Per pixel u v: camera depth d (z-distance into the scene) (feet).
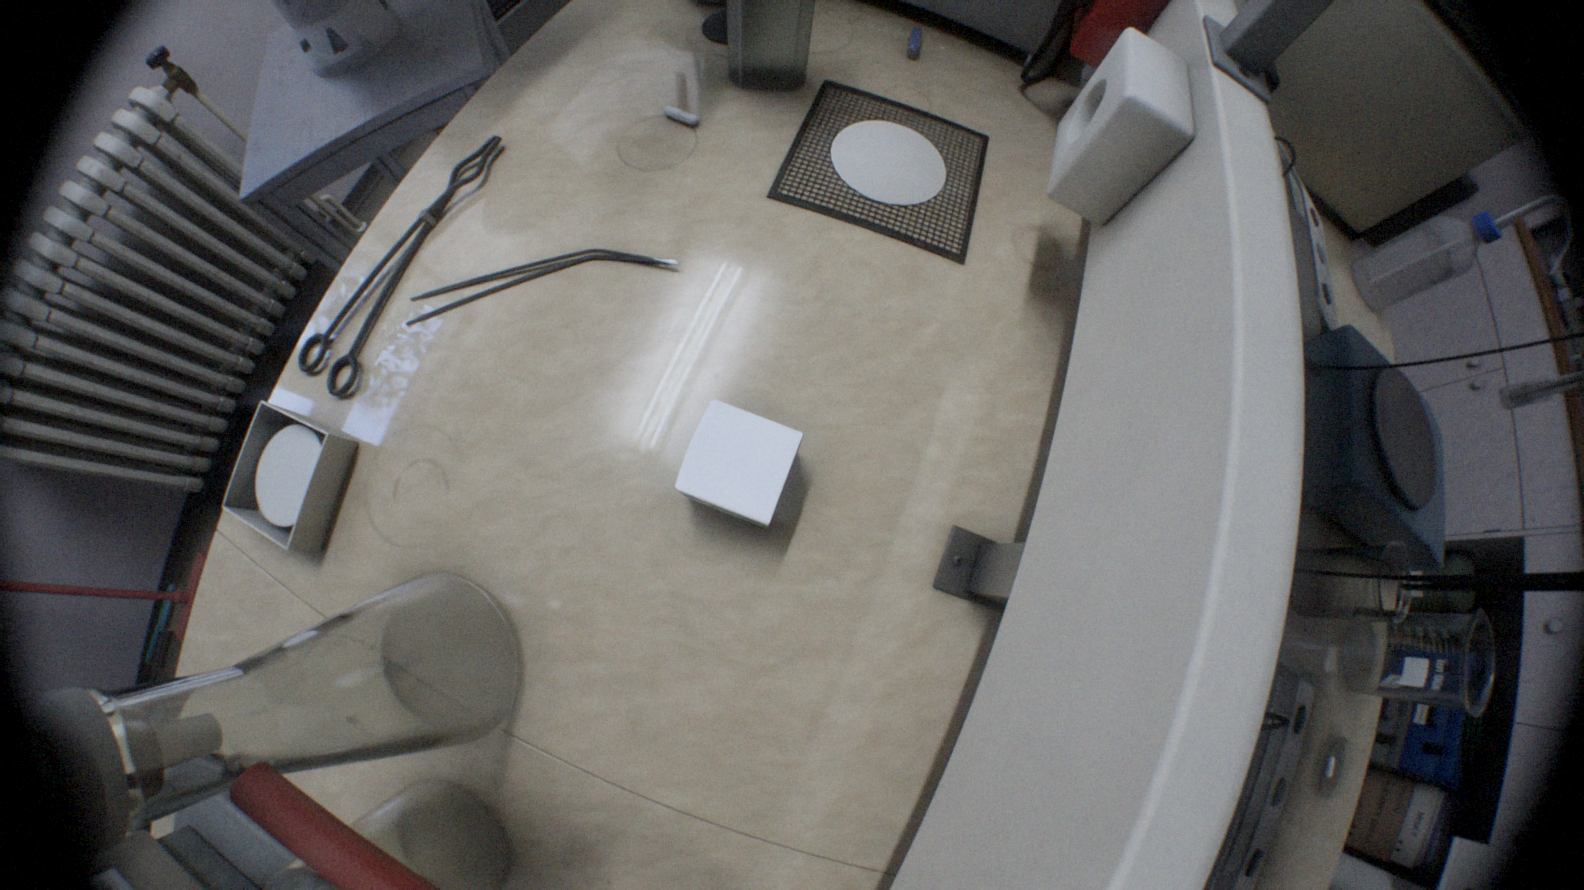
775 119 1.037
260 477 0.729
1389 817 2.669
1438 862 2.031
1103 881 0.292
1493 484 2.448
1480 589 0.500
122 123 1.241
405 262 0.876
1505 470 2.347
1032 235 1.041
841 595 0.851
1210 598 0.332
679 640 0.811
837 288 0.960
